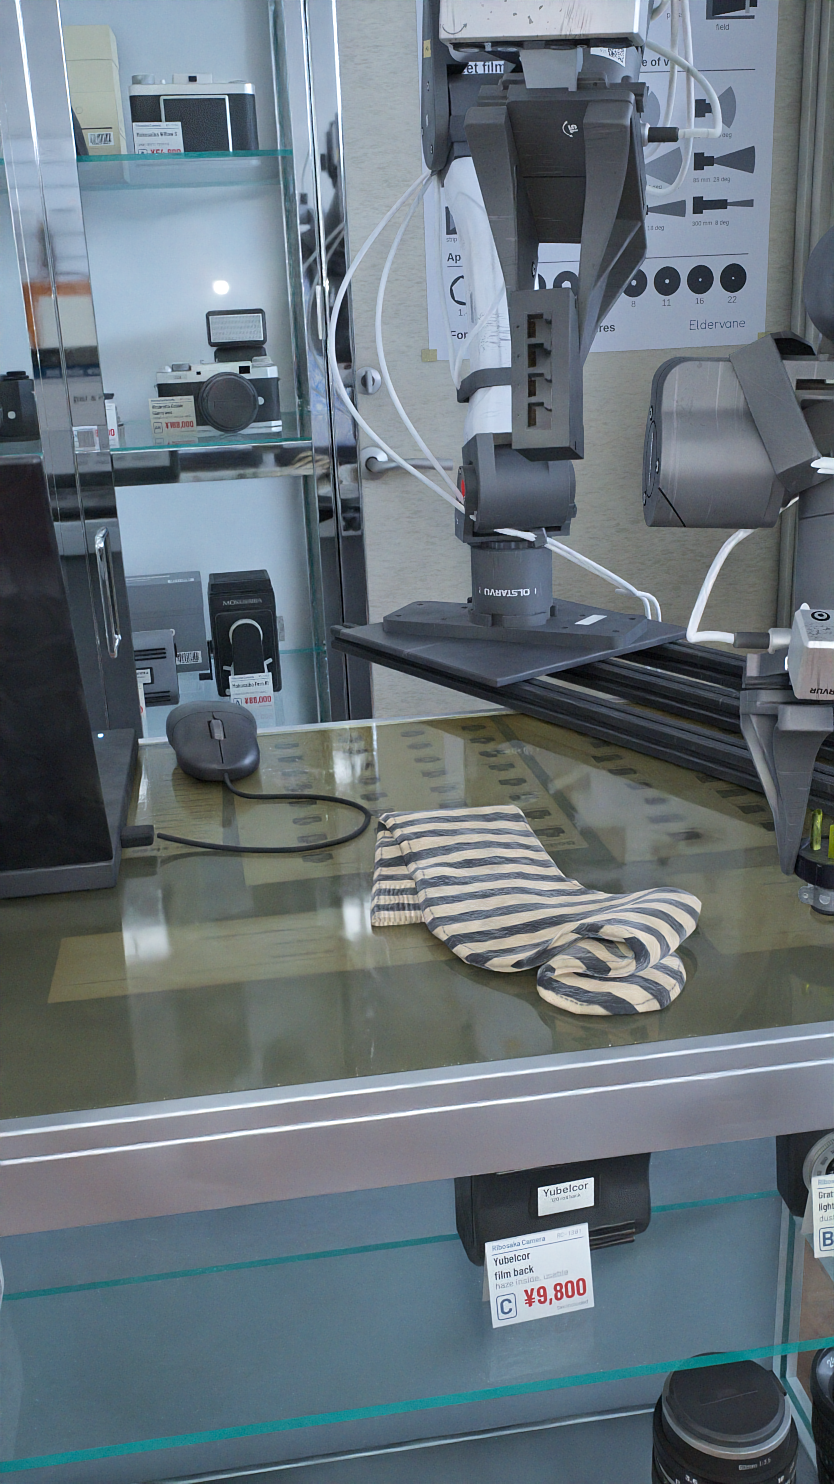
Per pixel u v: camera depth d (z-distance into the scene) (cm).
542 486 94.4
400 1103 49.2
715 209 201.3
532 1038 52.0
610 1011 52.6
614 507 213.8
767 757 59.2
